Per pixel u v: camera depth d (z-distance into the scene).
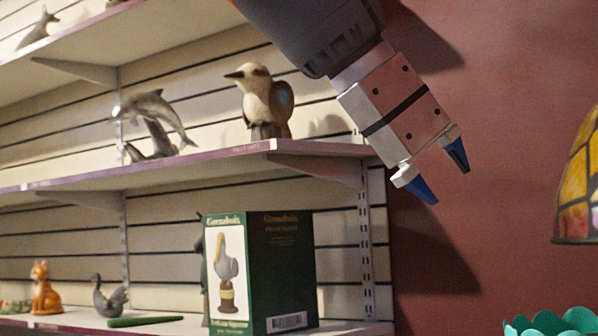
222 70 1.881
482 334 1.406
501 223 1.384
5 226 2.649
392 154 0.720
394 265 1.543
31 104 2.528
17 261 2.586
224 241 1.445
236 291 1.422
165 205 2.024
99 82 2.130
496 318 1.387
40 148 2.480
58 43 1.870
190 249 1.954
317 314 1.523
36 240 2.494
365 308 1.573
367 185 1.581
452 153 0.748
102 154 2.229
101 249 2.228
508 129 1.377
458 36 1.448
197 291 1.935
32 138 2.530
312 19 0.680
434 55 1.485
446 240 1.463
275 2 0.680
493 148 1.397
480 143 1.416
